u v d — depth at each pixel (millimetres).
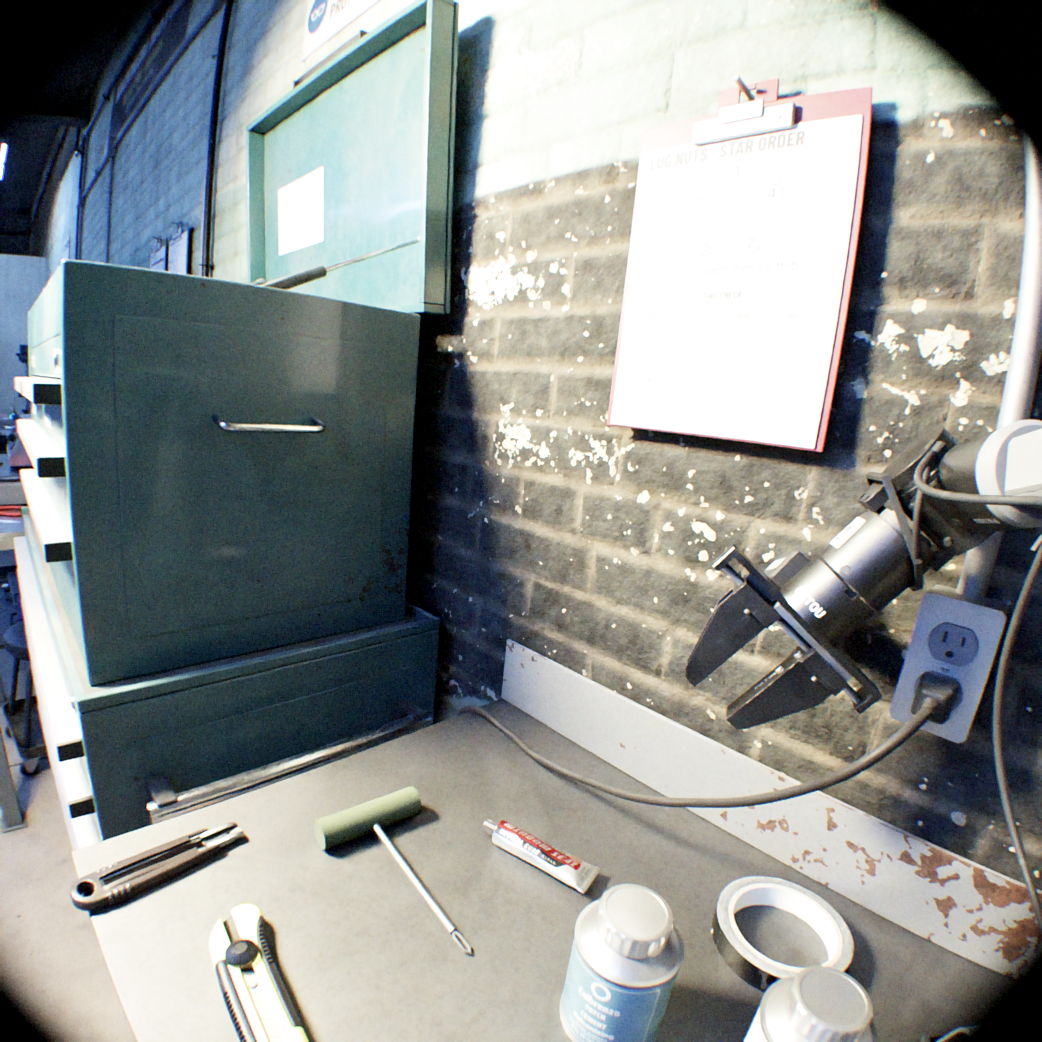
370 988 383
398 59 785
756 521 554
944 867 431
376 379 762
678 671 630
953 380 418
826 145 437
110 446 568
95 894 407
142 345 564
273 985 359
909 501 358
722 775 579
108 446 567
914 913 449
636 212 578
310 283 1078
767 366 501
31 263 5454
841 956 407
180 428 612
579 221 656
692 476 593
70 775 646
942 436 347
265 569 721
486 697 876
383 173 857
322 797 579
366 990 381
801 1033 283
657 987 329
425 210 748
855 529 383
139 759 614
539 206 697
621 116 596
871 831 475
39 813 1588
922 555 358
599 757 697
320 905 449
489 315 785
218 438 643
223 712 675
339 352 717
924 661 414
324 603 792
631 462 644
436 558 929
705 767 592
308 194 1032
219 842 488
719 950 434
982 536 341
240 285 616
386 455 803
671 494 614
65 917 1264
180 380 599
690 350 553
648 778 646
